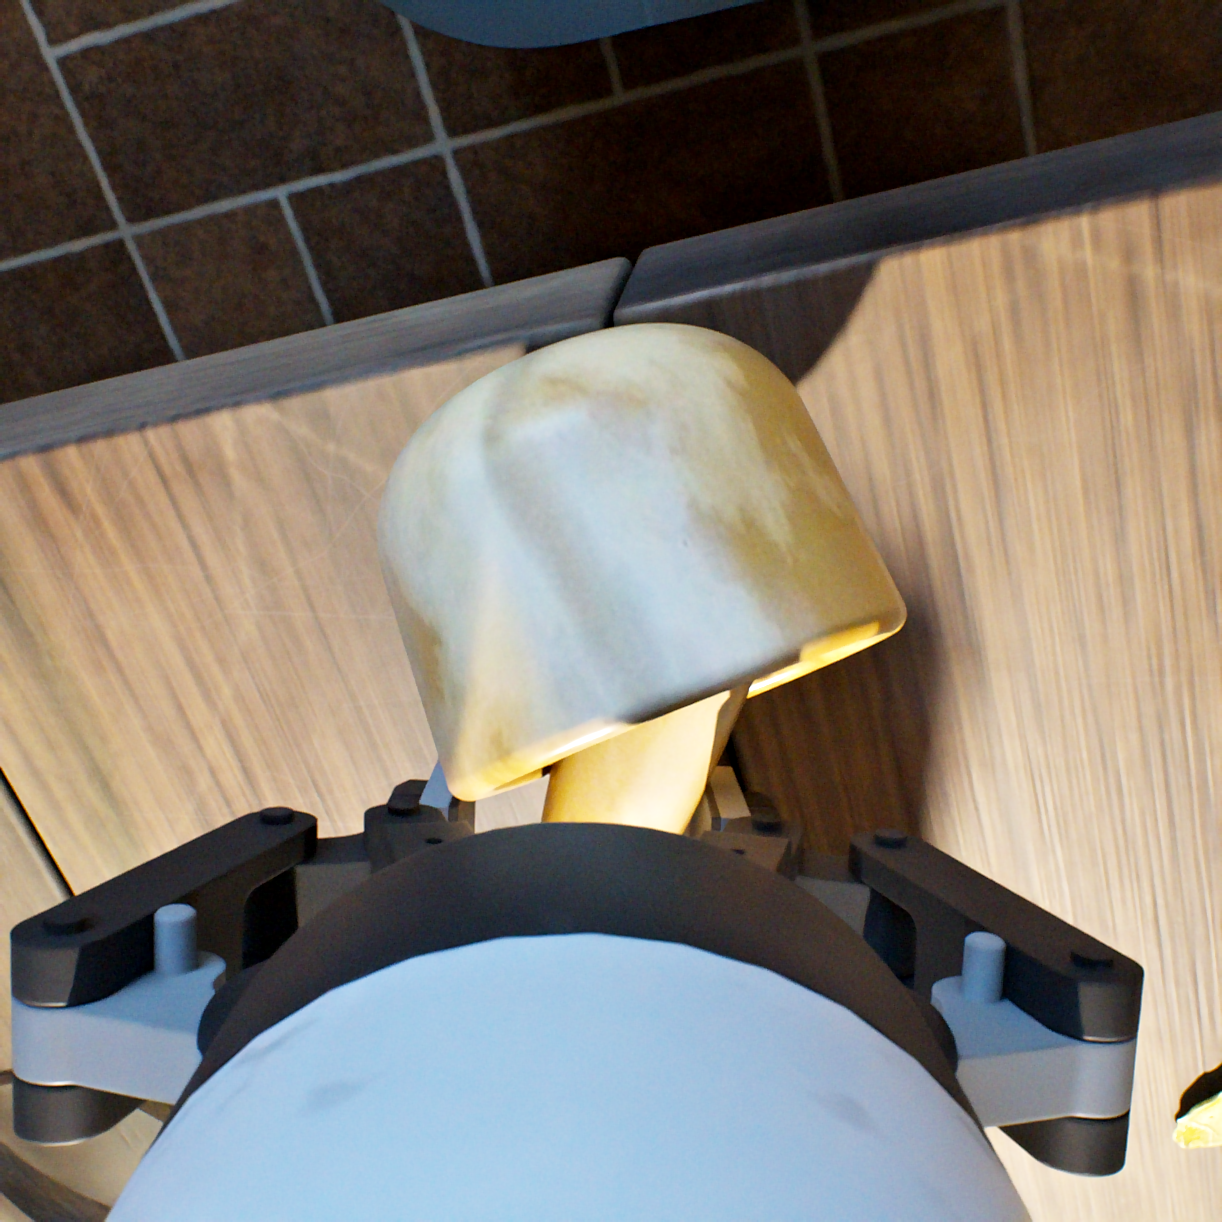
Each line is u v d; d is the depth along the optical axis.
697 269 0.272
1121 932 0.320
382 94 0.997
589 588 0.194
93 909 0.170
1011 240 0.247
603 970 0.094
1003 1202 0.088
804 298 0.257
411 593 0.212
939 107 0.949
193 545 0.302
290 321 1.093
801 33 0.938
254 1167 0.077
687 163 0.991
